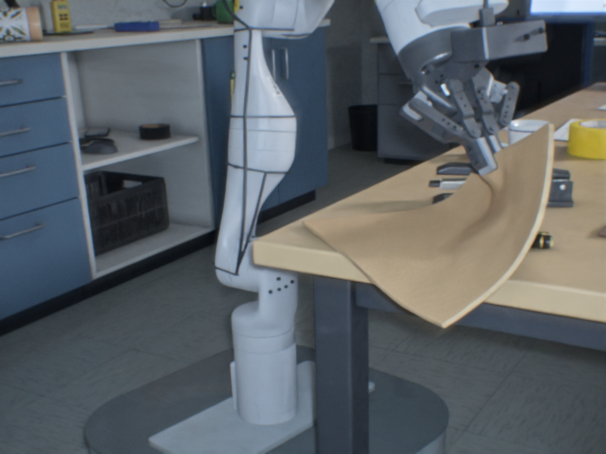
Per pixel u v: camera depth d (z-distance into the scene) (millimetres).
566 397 1849
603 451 1632
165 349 2148
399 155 4237
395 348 2121
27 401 1889
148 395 1352
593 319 661
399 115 4160
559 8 4045
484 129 780
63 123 2230
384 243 775
